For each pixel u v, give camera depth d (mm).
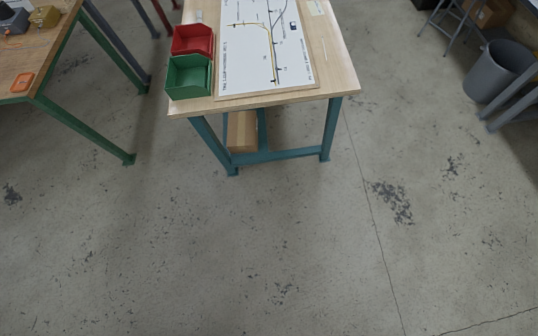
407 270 1472
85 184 1729
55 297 1374
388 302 1387
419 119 2035
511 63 2027
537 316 1342
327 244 1550
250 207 1667
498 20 2309
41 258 1478
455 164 1830
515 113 1718
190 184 1743
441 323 1332
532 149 1893
